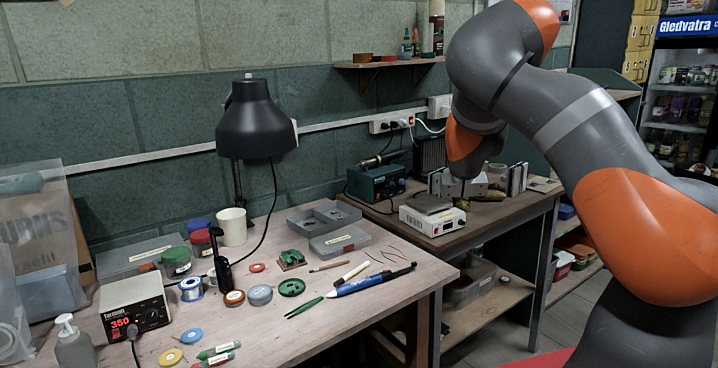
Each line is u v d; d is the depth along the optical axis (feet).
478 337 5.722
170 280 3.010
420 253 3.243
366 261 3.080
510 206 4.077
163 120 3.387
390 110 4.873
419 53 4.659
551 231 4.763
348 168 4.462
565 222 6.005
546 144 2.098
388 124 4.768
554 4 6.310
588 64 6.916
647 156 1.802
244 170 3.936
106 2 2.956
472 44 2.193
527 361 2.717
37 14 2.746
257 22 3.652
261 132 2.143
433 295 3.673
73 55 2.917
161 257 2.954
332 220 3.748
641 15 6.470
